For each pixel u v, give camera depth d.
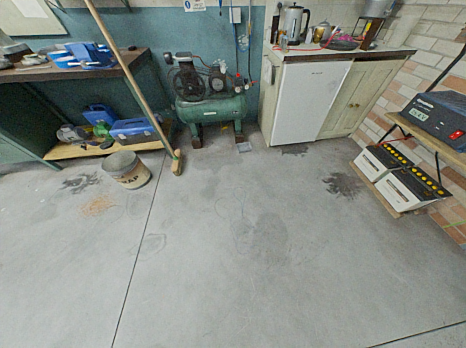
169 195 1.295
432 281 0.899
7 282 0.903
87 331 0.770
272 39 1.230
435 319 0.794
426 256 0.985
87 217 1.168
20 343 0.744
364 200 1.257
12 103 1.225
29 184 1.377
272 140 1.598
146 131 1.381
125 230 1.102
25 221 1.149
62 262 0.970
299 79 1.140
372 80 1.275
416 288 0.878
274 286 0.886
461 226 1.006
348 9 1.310
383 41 1.298
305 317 0.800
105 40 1.223
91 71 0.884
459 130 0.767
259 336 0.756
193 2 1.139
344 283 0.894
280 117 1.383
